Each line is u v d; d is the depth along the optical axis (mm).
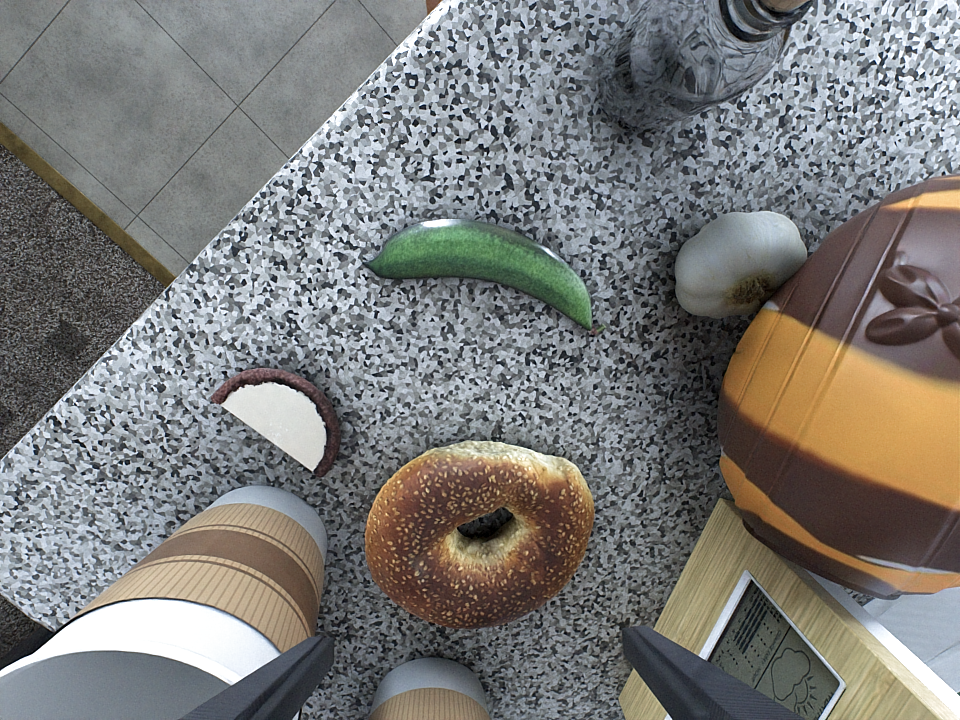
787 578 206
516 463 227
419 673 265
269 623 165
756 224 188
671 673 71
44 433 228
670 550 268
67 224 1040
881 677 162
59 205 1028
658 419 247
